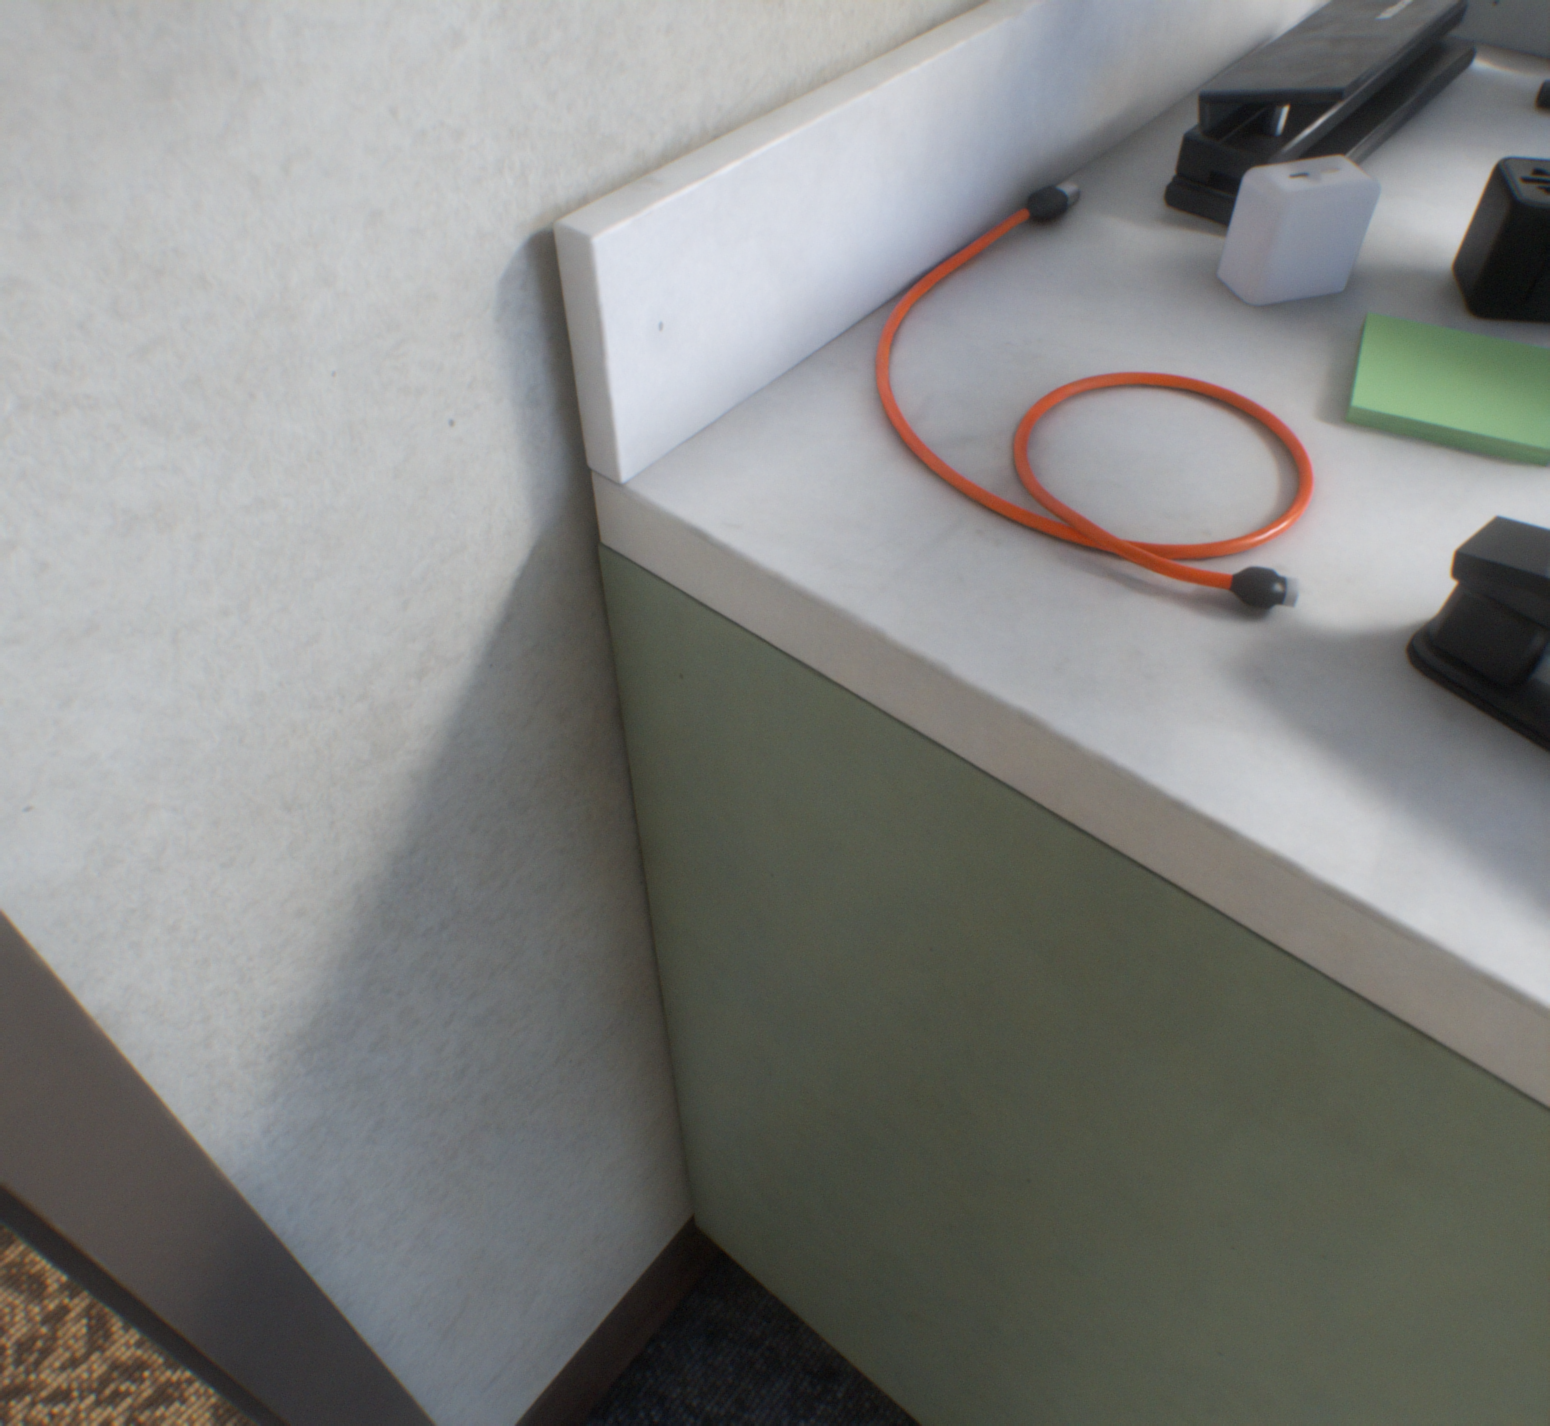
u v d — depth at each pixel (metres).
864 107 0.480
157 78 0.298
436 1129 0.649
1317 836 0.365
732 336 0.482
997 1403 0.818
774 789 0.530
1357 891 0.352
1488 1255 0.402
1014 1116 0.562
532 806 0.576
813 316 0.520
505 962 0.624
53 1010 0.392
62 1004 0.394
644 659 0.538
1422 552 0.451
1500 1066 0.350
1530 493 0.475
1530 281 0.539
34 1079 0.400
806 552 0.448
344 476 0.399
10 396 0.306
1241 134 0.603
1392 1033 0.371
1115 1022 0.464
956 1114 0.601
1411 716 0.397
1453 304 0.568
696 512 0.462
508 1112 0.705
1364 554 0.450
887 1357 0.924
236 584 0.386
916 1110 0.629
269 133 0.326
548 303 0.434
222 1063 0.488
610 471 0.469
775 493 0.470
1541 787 0.378
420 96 0.356
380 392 0.395
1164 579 0.440
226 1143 0.514
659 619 0.510
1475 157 0.670
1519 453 0.487
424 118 0.361
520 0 0.367
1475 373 0.516
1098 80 0.622
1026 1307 0.687
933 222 0.561
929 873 0.488
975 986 0.517
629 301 0.426
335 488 0.399
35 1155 0.416
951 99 0.525
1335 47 0.601
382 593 0.437
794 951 0.613
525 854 0.591
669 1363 1.090
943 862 0.477
